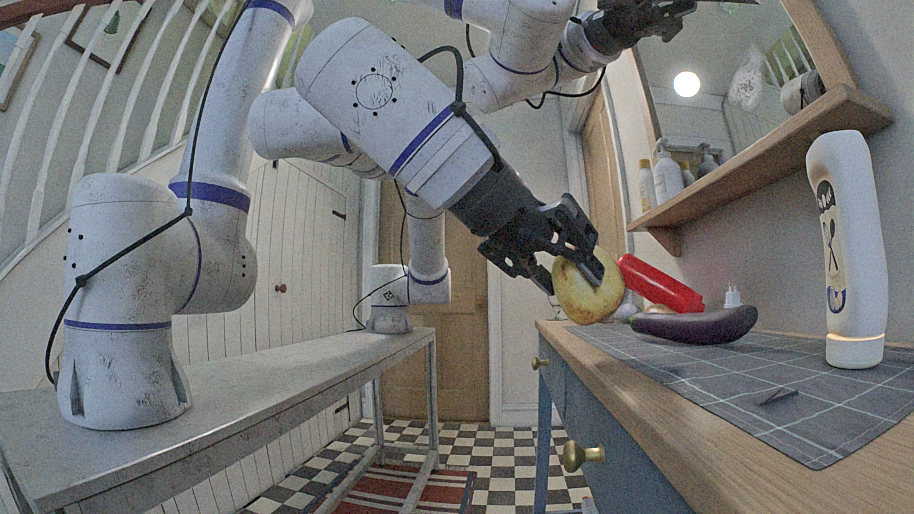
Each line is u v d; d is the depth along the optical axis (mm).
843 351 138
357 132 263
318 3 1320
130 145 1098
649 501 151
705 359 274
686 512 109
